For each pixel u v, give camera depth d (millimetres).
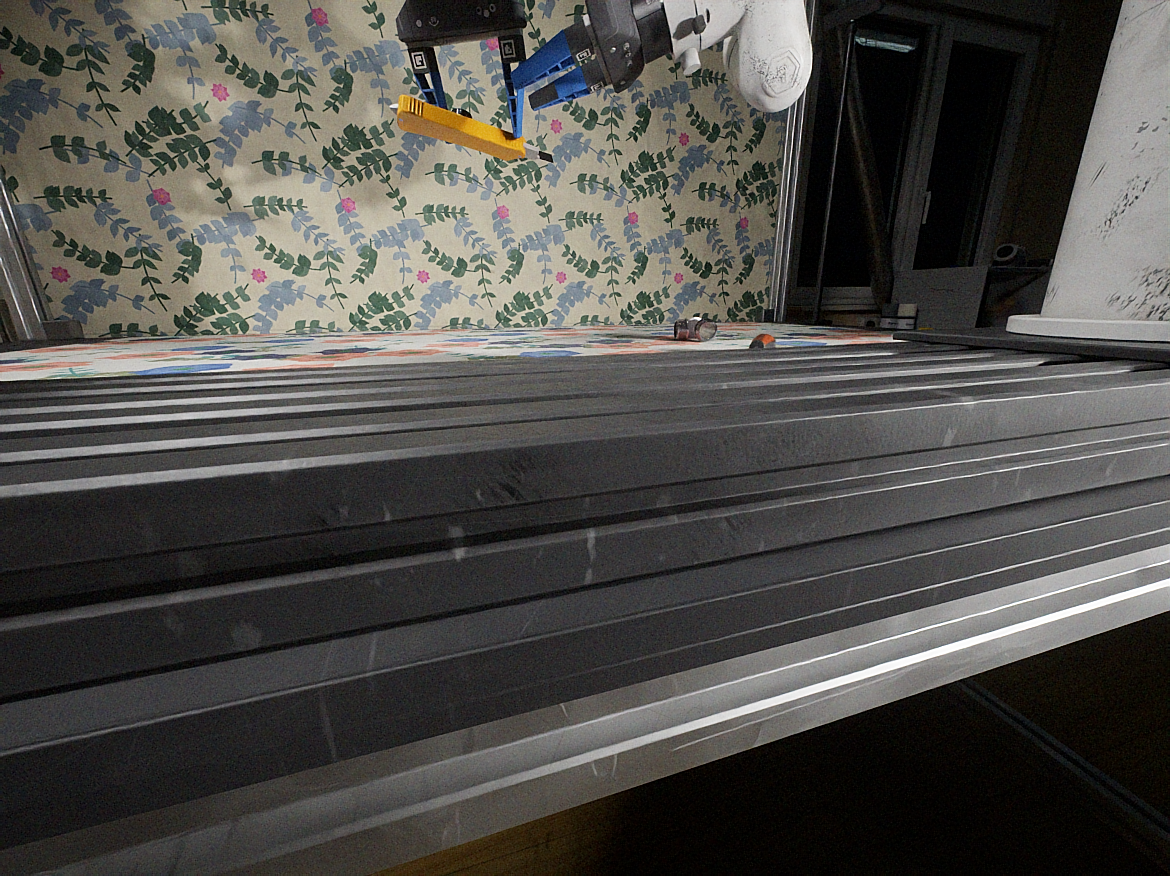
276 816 118
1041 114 2231
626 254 1283
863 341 773
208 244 1006
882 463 148
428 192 1101
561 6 1079
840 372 195
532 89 1107
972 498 156
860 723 1167
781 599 123
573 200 1203
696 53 500
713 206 1319
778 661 146
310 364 543
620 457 111
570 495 110
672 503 128
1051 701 1226
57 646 87
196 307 1030
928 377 178
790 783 1024
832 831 931
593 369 219
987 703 943
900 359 234
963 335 290
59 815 84
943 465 157
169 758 86
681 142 1244
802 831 932
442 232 1133
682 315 1383
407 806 120
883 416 133
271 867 112
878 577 132
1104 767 1053
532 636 104
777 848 903
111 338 970
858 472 146
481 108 1087
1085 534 159
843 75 1109
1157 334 235
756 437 122
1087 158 268
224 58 932
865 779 1031
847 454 133
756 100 516
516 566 111
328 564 101
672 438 114
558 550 113
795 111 1274
